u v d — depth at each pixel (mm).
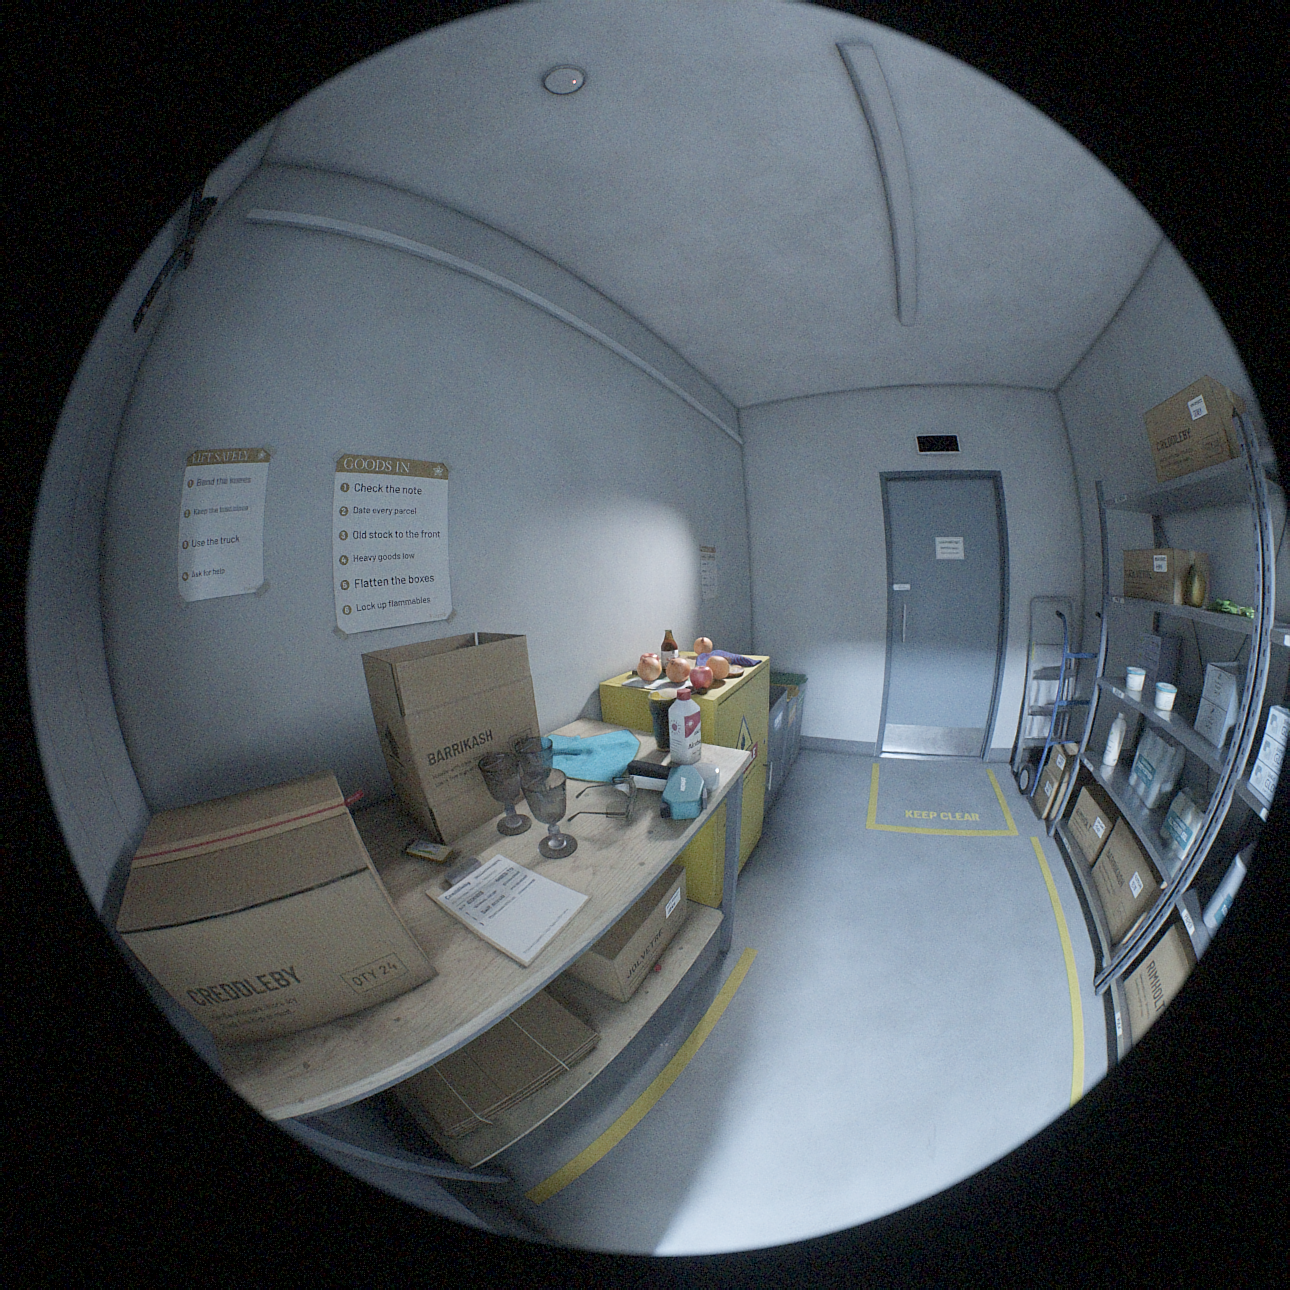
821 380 1986
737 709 1227
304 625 509
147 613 179
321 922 165
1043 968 339
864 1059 392
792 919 1092
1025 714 1551
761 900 1232
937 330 1156
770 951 951
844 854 1417
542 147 372
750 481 2594
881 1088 260
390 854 464
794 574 2521
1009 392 1400
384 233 389
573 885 467
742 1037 596
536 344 961
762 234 817
